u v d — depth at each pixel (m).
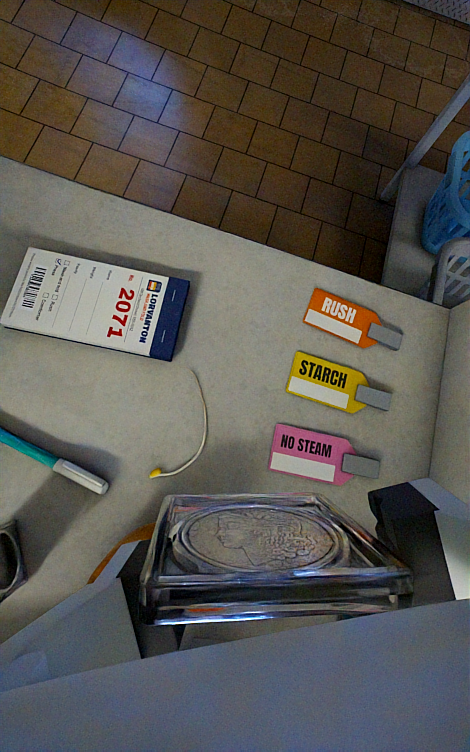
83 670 0.061
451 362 0.360
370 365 0.362
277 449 0.327
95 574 0.250
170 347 0.325
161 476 0.310
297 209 1.427
